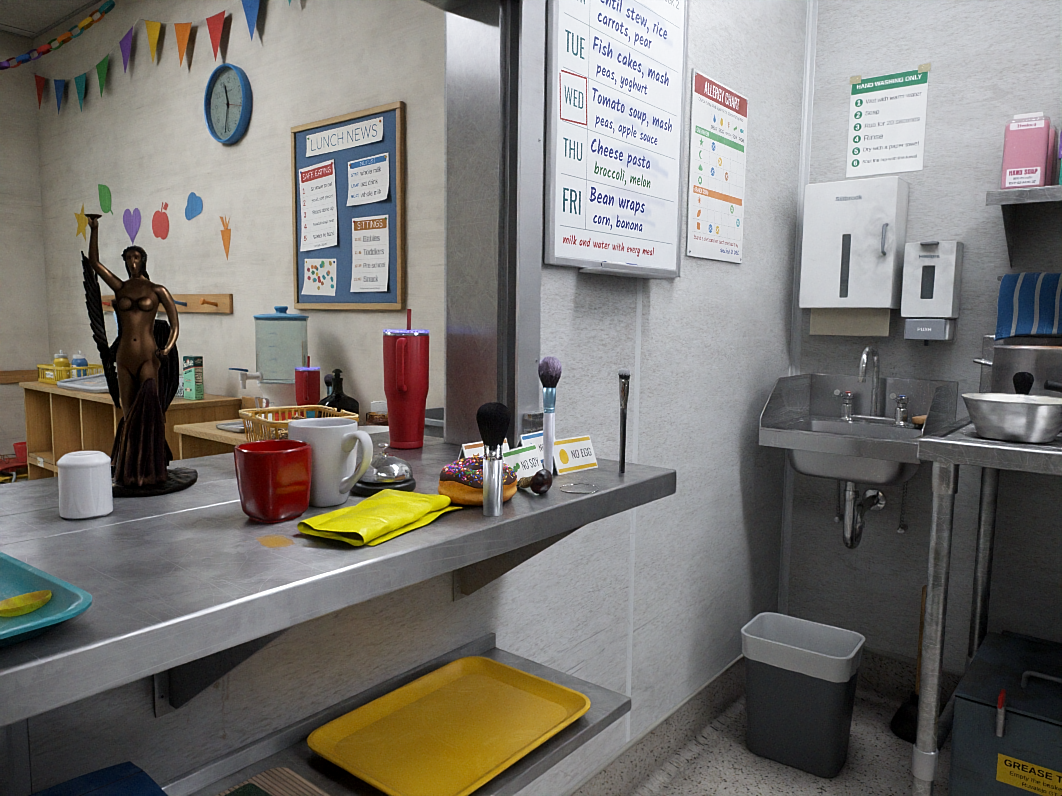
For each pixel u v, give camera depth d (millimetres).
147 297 1019
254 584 679
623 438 1180
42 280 4430
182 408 2996
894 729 2166
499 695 1204
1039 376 1765
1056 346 1942
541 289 1434
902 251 2198
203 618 618
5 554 688
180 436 2677
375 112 2532
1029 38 1999
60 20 4008
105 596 645
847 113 2293
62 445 3599
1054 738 1563
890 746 2105
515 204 1342
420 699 1188
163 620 597
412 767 1009
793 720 1978
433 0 1319
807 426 2279
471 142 1349
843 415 2287
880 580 2332
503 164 1327
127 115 3662
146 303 1014
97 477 884
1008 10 2023
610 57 1527
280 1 2843
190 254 3388
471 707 1166
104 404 3413
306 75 2778
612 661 1735
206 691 973
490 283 1346
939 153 2148
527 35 1285
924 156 2172
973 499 2159
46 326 4464
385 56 2510
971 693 1665
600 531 1655
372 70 2555
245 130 3044
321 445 929
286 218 2919
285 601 677
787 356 2414
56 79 4066
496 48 1298
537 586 1495
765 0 2090
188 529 847
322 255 2777
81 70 3939
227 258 3198
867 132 2259
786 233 2331
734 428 2148
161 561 737
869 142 2258
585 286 1542
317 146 2746
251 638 654
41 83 4191
